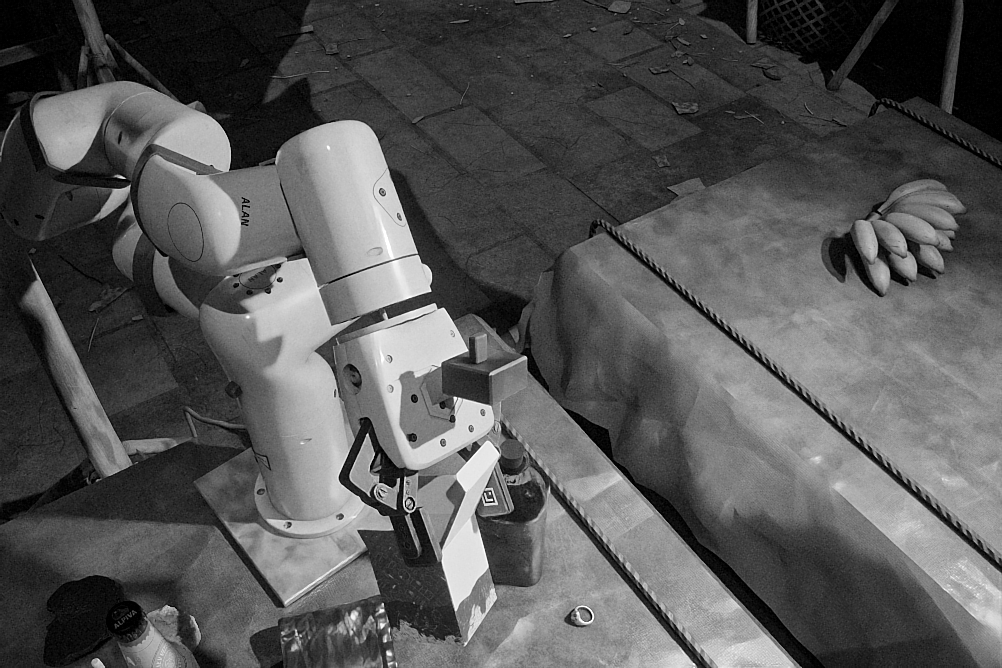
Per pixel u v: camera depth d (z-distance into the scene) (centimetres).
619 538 91.9
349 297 58.2
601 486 96.6
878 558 87.6
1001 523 88.3
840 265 117.2
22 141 73.3
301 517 90.6
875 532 88.1
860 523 89.2
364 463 56.7
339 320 59.1
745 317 110.0
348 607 82.9
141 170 64.0
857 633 92.5
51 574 88.4
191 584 87.9
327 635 81.1
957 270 116.5
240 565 89.4
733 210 125.6
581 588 87.8
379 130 286.5
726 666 81.9
